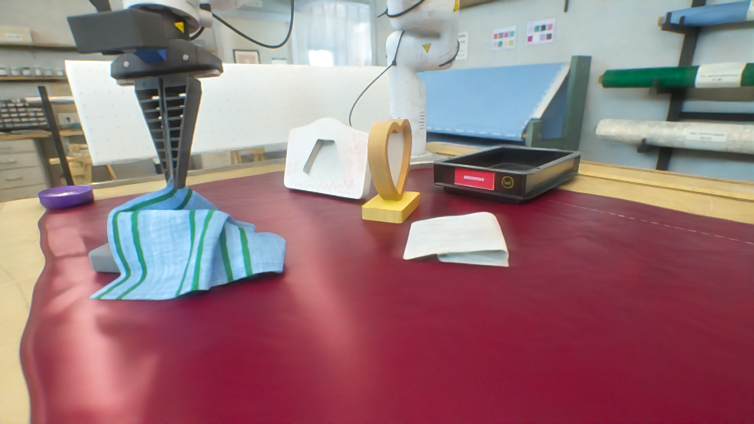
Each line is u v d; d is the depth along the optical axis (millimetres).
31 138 3612
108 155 855
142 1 394
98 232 569
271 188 802
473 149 1241
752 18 1717
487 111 2498
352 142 693
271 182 855
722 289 373
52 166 4178
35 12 3810
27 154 3609
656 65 2162
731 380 259
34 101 808
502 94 2504
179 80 417
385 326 328
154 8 405
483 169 658
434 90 3018
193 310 359
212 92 956
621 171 884
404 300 367
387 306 358
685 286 380
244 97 1005
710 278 395
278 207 670
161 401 253
